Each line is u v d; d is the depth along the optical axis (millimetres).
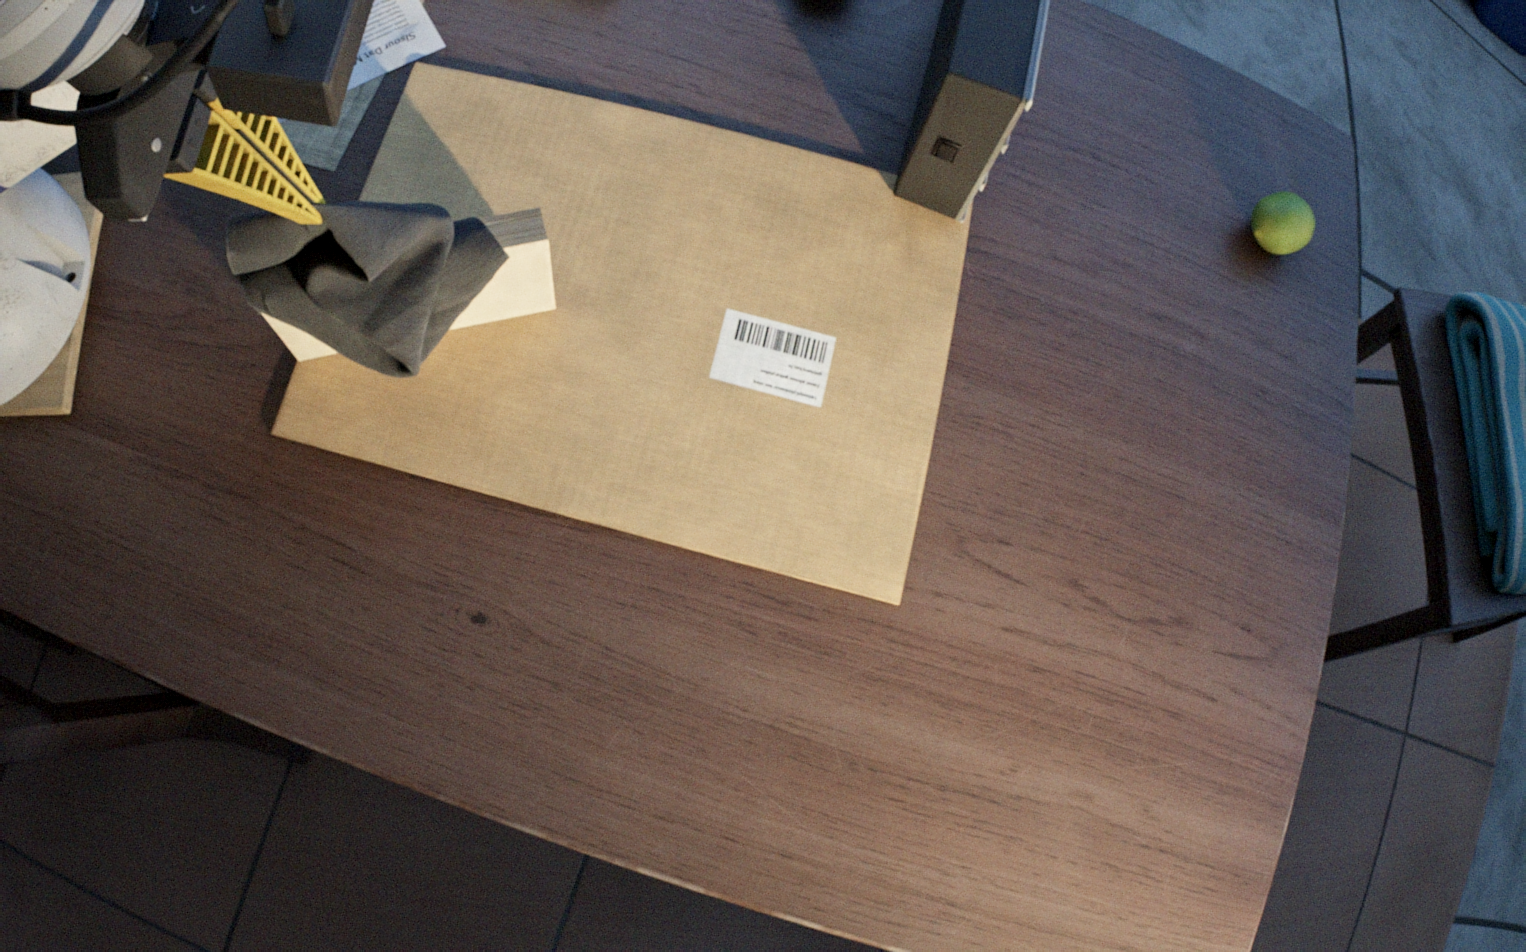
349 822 1356
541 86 765
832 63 770
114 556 681
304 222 551
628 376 704
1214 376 707
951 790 640
